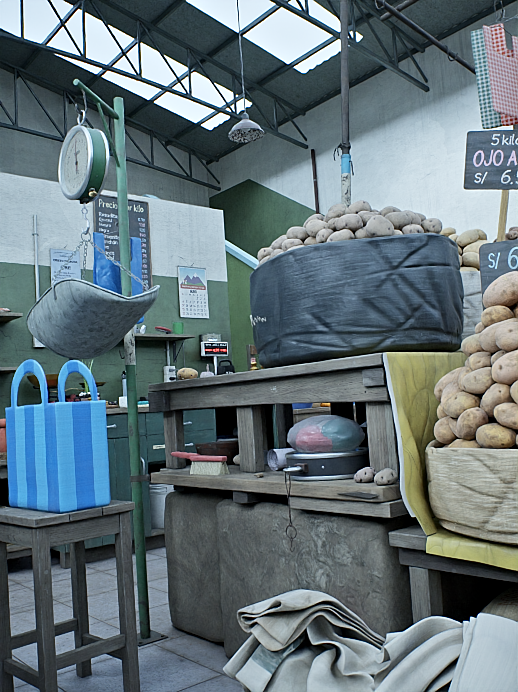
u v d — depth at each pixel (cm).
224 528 212.1
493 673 93.6
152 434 405.0
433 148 1128.3
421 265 183.5
